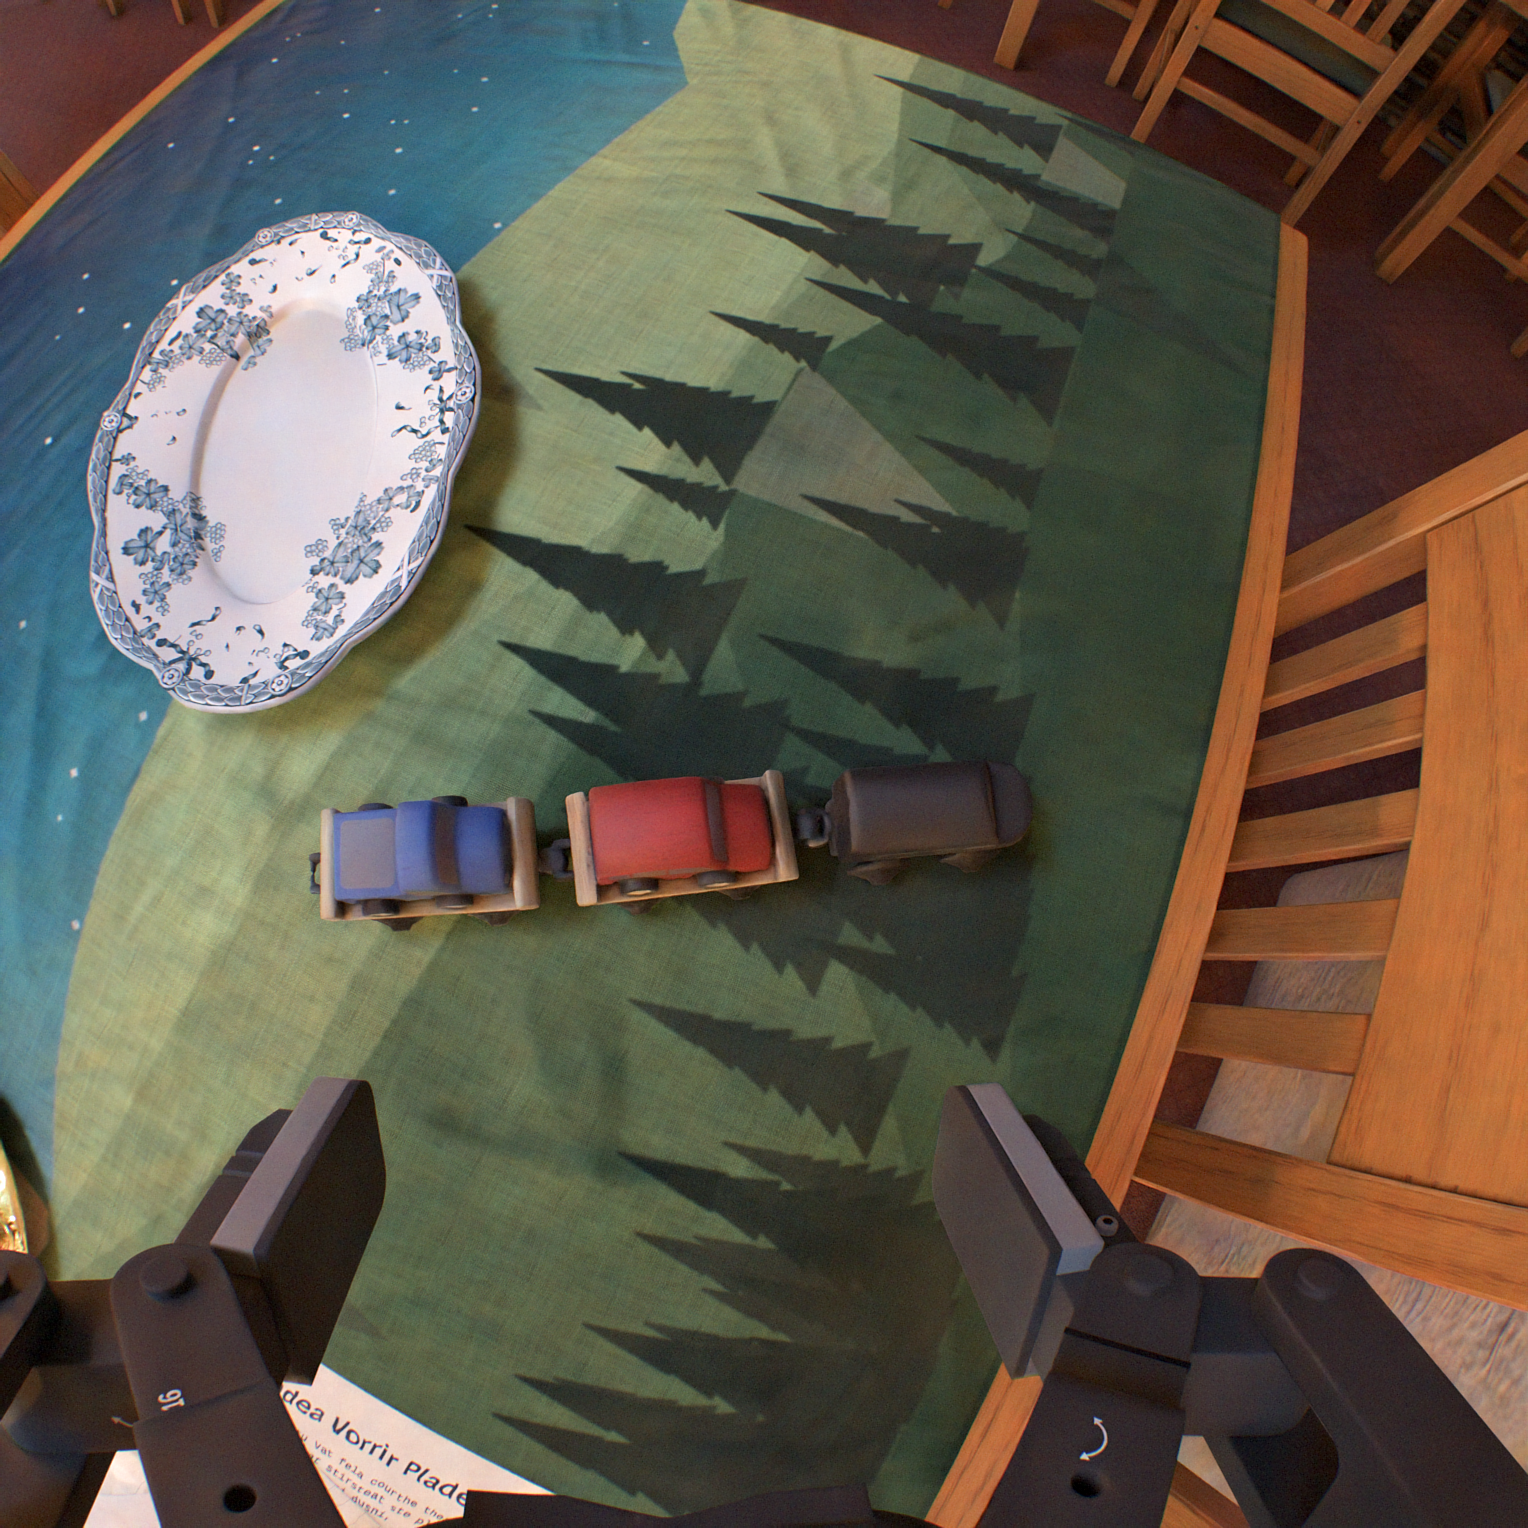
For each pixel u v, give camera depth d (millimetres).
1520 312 1582
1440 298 1522
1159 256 374
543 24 383
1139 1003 274
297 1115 92
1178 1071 996
